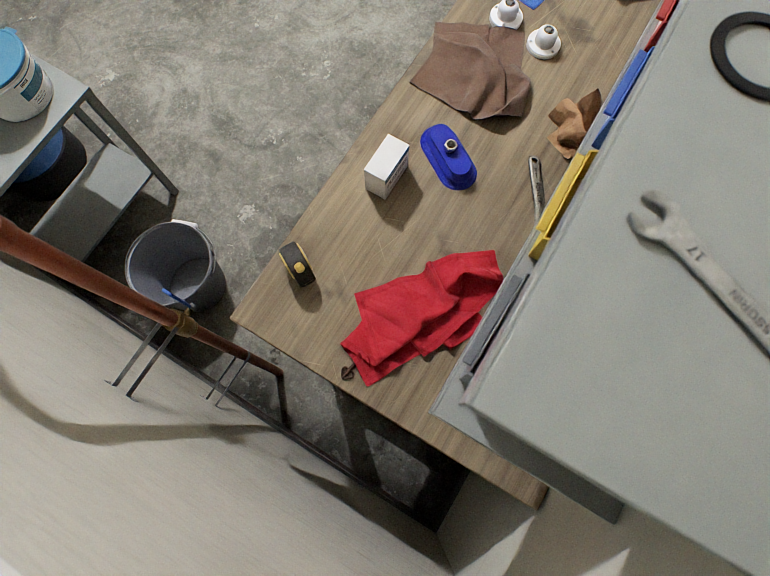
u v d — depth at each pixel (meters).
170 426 0.801
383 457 1.646
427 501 1.610
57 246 1.652
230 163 1.930
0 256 1.385
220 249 1.836
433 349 0.850
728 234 0.358
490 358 0.334
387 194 0.923
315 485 1.054
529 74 1.007
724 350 0.336
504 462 0.809
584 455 0.317
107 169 1.728
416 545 1.083
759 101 0.389
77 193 1.704
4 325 0.757
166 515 0.480
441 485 1.623
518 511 0.881
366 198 0.932
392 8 2.132
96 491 0.439
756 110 0.386
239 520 0.588
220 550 0.479
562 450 0.318
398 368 0.849
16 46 1.169
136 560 0.373
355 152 0.957
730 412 0.325
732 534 0.305
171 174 1.917
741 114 0.385
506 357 0.334
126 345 1.287
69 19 2.116
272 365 1.557
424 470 1.635
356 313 0.874
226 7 2.132
